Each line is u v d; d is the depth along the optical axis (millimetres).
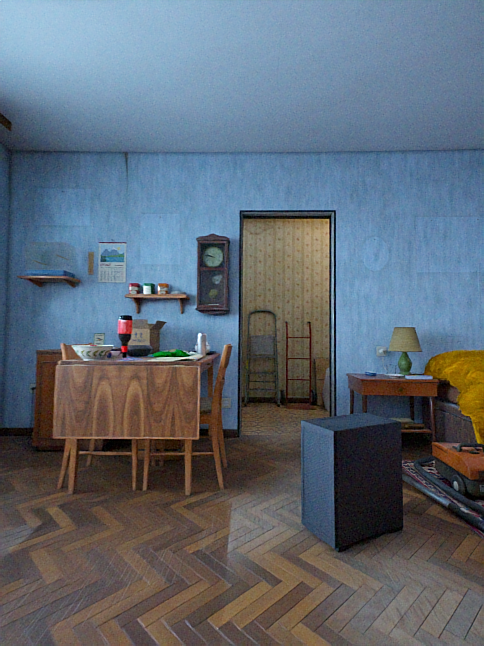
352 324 3205
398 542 1584
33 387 3208
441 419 2793
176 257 3268
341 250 3238
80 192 3315
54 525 1704
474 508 1866
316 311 4944
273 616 1161
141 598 1235
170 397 1960
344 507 1517
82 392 1972
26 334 3265
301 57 2207
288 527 1687
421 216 3236
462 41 2107
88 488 2106
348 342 3199
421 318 3195
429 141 3123
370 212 3248
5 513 1823
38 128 2991
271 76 2362
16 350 3260
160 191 3299
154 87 2477
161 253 3273
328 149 3245
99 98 2602
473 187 3238
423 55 2200
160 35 2064
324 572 1374
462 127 2927
